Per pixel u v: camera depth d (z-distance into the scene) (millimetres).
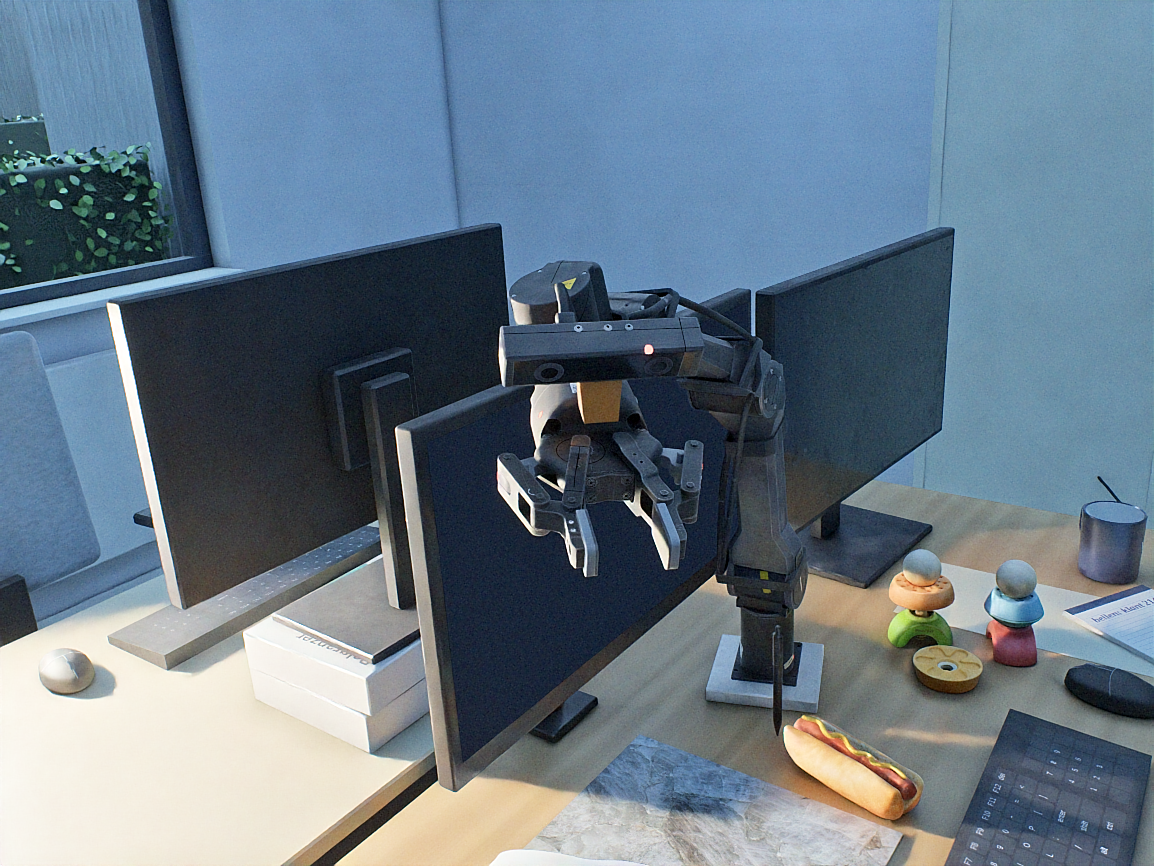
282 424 1104
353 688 1123
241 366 1051
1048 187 2350
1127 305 2326
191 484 1026
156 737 1193
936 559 1256
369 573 1323
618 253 3677
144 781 1115
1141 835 952
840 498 1447
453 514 805
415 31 3748
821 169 3137
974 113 2397
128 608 1508
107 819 1059
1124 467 2434
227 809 1063
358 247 3676
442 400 1296
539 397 680
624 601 1047
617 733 1148
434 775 1236
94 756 1164
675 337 612
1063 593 1389
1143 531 1383
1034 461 2557
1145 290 2295
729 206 3360
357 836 1139
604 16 3423
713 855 956
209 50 3079
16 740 1203
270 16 3235
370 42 3582
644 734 1144
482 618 856
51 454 1990
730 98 3244
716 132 3308
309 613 1229
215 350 1024
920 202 2990
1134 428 2395
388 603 1242
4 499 1913
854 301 1371
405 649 1159
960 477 2685
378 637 1165
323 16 3402
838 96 3039
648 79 3396
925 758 1076
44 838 1036
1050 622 1319
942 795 1020
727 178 3334
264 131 3280
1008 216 2421
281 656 1185
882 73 2944
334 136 3514
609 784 1061
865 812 1003
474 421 810
